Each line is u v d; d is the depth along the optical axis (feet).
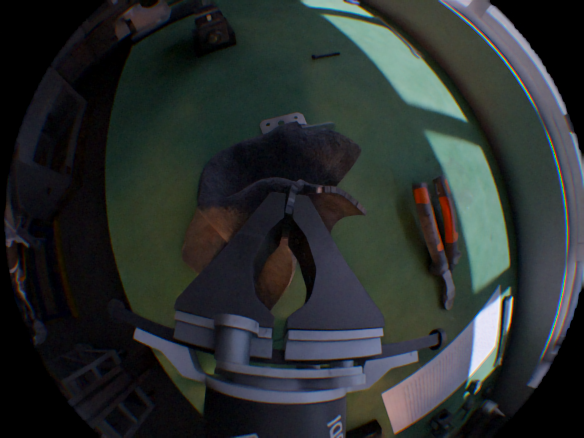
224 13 0.827
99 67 3.498
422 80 0.865
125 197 0.639
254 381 0.165
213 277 0.256
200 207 0.435
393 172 0.749
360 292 0.270
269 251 0.379
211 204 0.435
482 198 0.805
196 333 0.205
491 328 0.727
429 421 0.610
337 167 0.497
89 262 2.918
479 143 0.863
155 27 0.744
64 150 2.668
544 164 0.400
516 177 0.747
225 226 0.460
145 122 0.682
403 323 0.684
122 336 2.819
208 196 0.466
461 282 0.731
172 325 0.604
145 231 0.636
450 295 0.677
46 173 1.476
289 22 0.837
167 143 0.681
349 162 0.491
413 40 0.962
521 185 0.713
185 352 0.195
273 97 0.742
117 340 2.767
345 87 0.783
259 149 0.479
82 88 3.295
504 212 0.830
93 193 3.121
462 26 0.427
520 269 0.811
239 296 0.245
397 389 0.640
